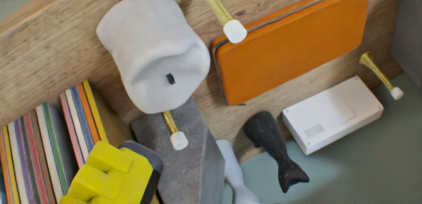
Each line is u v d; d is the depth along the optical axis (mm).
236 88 446
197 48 307
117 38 315
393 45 560
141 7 313
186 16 364
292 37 417
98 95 380
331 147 632
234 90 447
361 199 579
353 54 541
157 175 106
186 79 326
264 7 398
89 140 333
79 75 363
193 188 391
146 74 299
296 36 418
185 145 378
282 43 418
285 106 570
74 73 358
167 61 299
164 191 396
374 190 581
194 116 431
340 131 545
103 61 363
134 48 294
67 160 344
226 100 466
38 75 340
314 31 425
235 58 405
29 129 356
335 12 415
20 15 299
